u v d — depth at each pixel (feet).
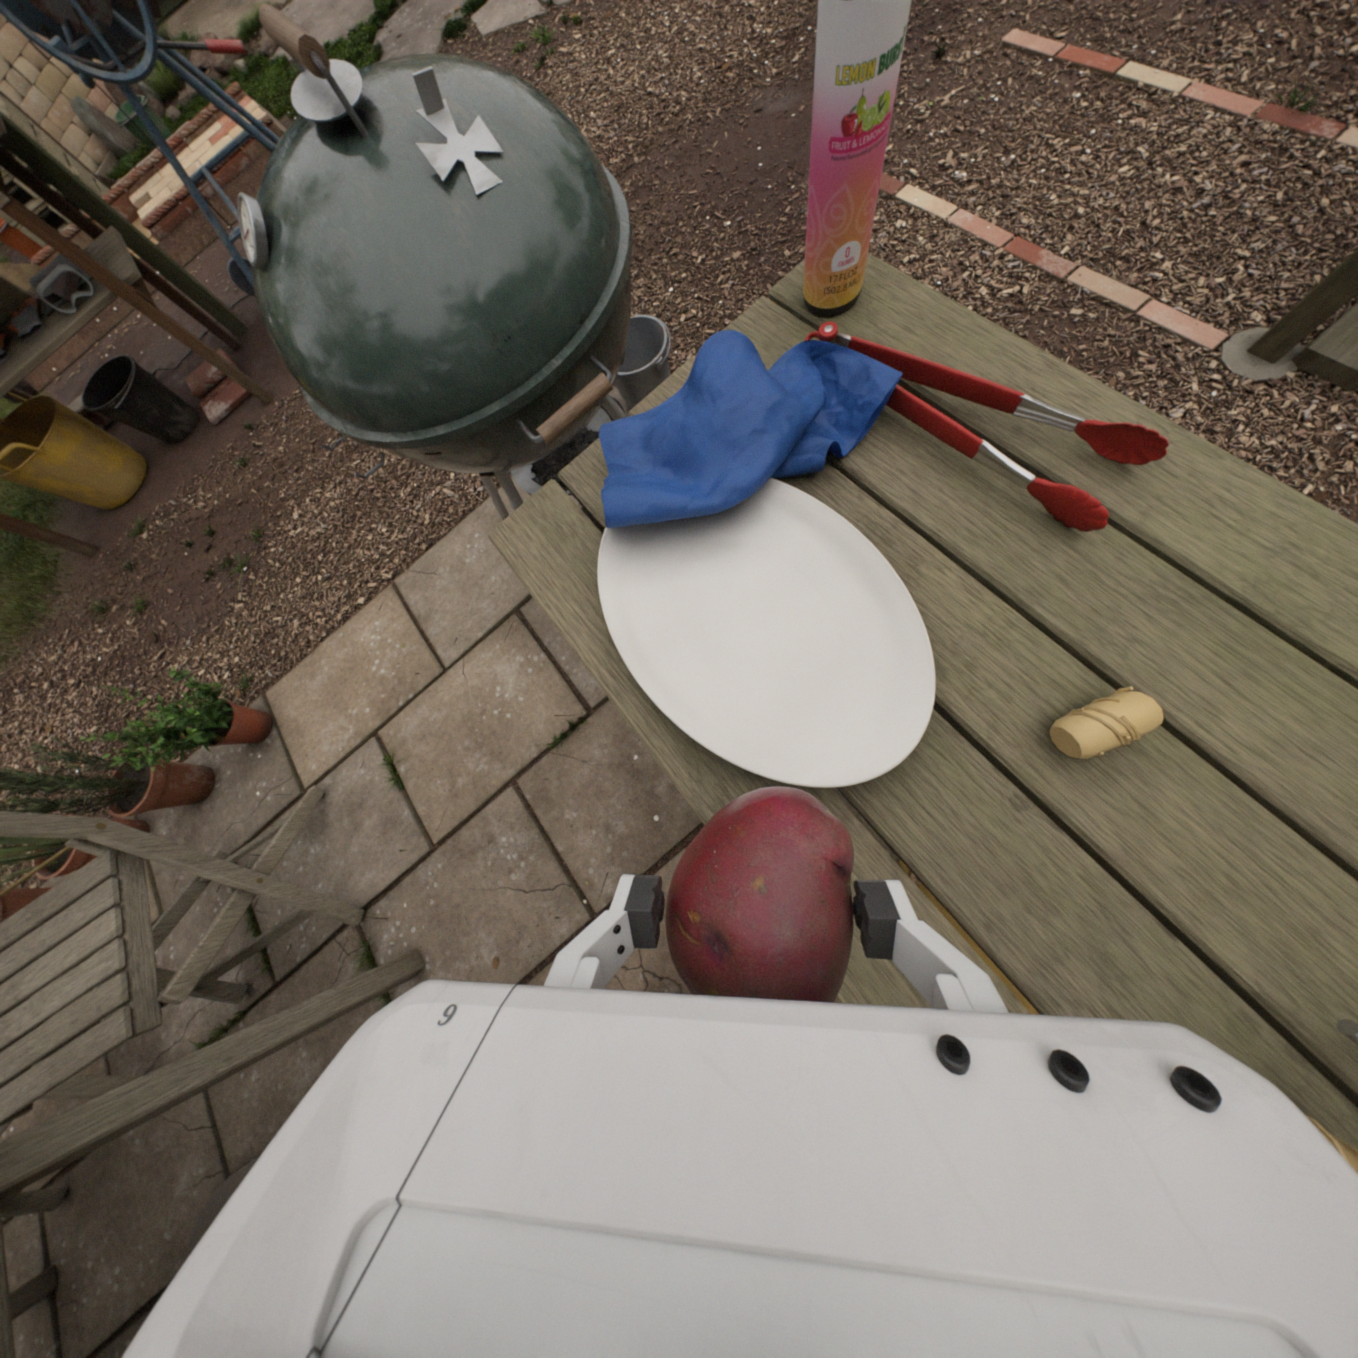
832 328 1.140
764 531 1.113
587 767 3.854
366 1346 0.205
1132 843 0.828
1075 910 0.821
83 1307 3.624
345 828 4.211
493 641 4.377
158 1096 2.135
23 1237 3.885
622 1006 0.334
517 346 1.743
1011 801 0.885
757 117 5.468
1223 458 0.958
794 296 1.315
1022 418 1.075
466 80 1.609
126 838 2.855
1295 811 0.790
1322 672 0.830
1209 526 0.931
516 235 1.605
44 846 4.052
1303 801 0.791
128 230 5.511
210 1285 0.208
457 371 1.727
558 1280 0.218
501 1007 0.339
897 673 0.943
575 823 3.753
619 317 2.044
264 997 4.022
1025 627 0.958
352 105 1.469
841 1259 0.214
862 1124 0.258
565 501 1.308
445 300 1.601
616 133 5.959
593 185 1.784
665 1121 0.267
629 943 0.463
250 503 5.730
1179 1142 0.240
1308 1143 0.235
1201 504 0.945
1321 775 0.794
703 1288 0.212
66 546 5.915
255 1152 3.640
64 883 2.858
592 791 3.791
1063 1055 0.273
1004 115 4.678
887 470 1.116
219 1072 2.350
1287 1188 0.221
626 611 1.115
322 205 1.548
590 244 1.769
